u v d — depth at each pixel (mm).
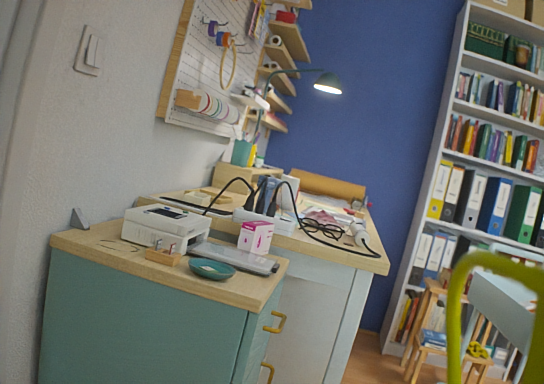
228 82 1614
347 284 1239
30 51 709
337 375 1249
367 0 2876
